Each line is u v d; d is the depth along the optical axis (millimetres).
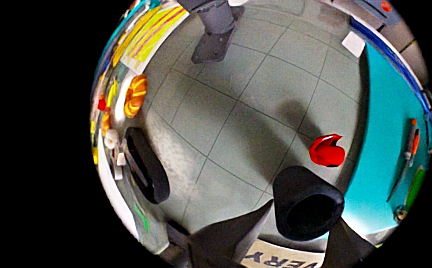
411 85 160
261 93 171
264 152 156
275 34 195
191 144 162
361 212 112
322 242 115
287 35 193
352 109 160
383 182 118
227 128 164
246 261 102
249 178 150
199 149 160
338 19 208
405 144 125
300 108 164
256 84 174
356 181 127
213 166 155
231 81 178
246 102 170
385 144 133
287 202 65
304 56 181
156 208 137
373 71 161
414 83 136
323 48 184
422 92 119
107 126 162
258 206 141
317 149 119
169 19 241
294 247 118
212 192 147
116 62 274
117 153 125
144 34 253
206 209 141
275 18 207
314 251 109
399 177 104
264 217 71
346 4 878
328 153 109
